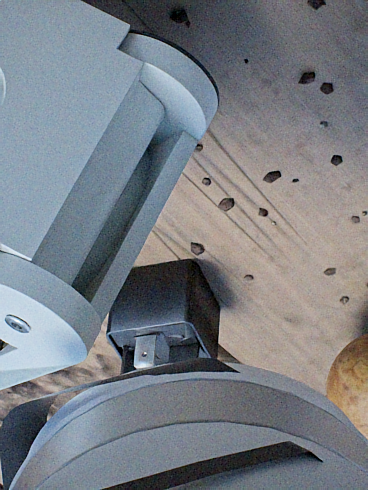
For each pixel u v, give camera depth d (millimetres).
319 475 183
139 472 181
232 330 418
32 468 211
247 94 335
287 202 367
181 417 198
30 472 211
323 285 397
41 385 453
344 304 403
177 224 378
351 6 309
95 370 443
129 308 385
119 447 192
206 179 361
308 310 407
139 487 166
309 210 370
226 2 311
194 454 184
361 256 384
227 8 313
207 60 327
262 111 340
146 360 377
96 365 440
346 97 333
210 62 327
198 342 385
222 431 192
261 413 202
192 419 197
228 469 175
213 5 312
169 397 208
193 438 189
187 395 208
